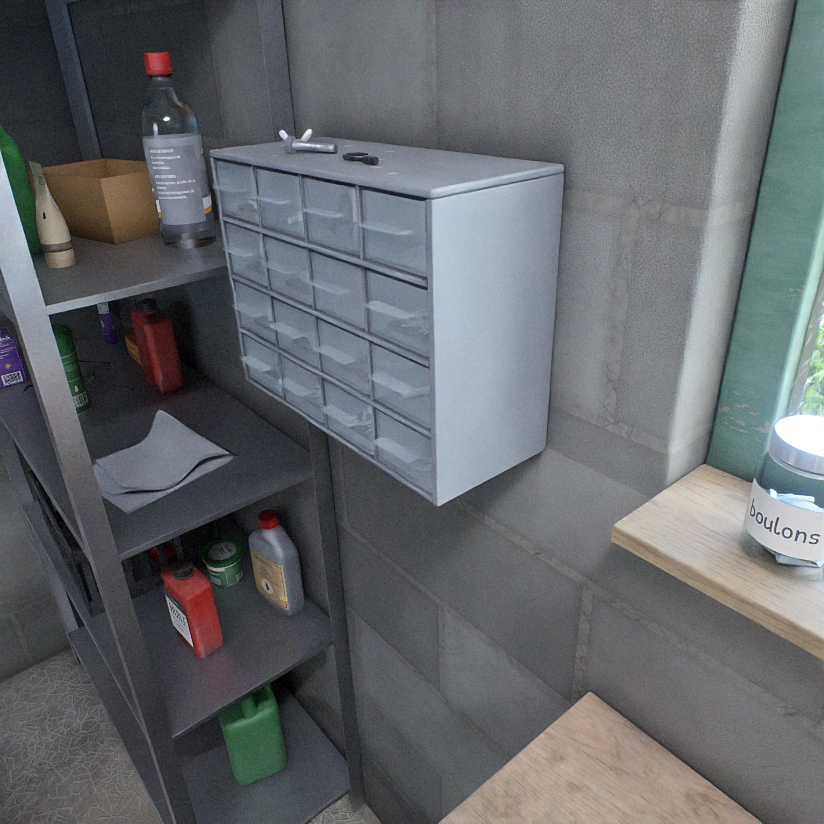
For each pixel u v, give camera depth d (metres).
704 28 0.493
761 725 0.652
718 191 0.530
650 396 0.630
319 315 0.728
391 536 1.109
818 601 0.511
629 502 0.691
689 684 0.707
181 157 0.977
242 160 0.751
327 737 1.709
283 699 1.793
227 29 1.003
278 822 1.506
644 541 0.581
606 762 0.746
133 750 1.677
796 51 0.513
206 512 1.082
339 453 1.158
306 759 1.638
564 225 0.644
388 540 1.121
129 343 1.629
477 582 0.955
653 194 0.564
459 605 1.012
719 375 0.645
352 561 1.257
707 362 0.619
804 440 0.503
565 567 0.799
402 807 1.459
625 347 0.635
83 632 2.030
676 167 0.542
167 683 1.283
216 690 1.265
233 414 1.374
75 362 1.363
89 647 1.977
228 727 1.490
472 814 0.701
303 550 1.430
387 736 1.397
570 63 0.585
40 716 1.893
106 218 1.064
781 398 0.611
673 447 0.635
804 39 0.507
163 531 1.042
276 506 1.471
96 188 1.048
